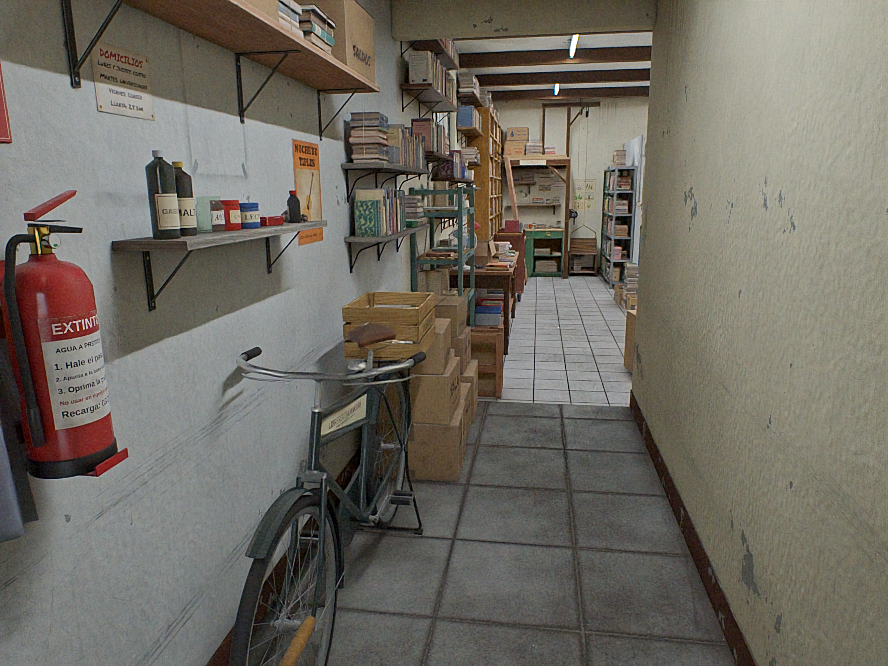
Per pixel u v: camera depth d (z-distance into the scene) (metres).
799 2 1.701
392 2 4.073
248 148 2.133
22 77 1.189
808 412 1.596
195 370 1.834
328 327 3.006
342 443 3.270
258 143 2.208
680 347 3.036
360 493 2.438
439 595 2.462
